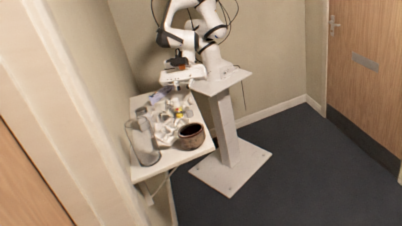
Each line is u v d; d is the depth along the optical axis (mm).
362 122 1981
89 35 801
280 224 1488
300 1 2231
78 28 704
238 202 1610
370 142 1957
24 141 479
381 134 1827
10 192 421
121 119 898
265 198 1641
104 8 1251
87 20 834
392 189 1733
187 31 1175
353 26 1789
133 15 1511
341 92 2121
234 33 1951
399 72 1543
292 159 1956
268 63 2252
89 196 596
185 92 1253
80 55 650
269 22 2111
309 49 2404
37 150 496
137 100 1175
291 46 2347
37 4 446
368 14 1638
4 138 444
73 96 518
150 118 978
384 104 1723
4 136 446
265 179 1778
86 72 657
